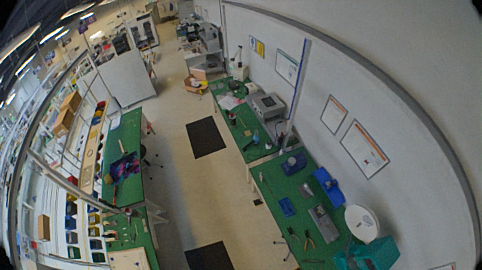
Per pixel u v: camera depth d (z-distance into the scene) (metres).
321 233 1.346
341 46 0.674
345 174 1.415
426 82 0.466
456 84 0.267
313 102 1.569
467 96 0.208
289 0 1.196
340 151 1.408
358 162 1.203
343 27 0.867
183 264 1.749
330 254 1.215
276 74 2.044
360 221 0.933
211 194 2.415
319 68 1.301
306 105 1.700
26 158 1.646
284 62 1.760
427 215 0.538
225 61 2.734
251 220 2.166
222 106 2.476
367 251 0.831
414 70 0.518
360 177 1.220
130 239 1.302
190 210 2.255
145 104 3.795
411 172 0.698
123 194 1.624
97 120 1.773
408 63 0.540
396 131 0.778
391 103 0.762
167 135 3.137
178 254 1.835
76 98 1.576
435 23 0.241
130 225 1.402
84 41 7.648
